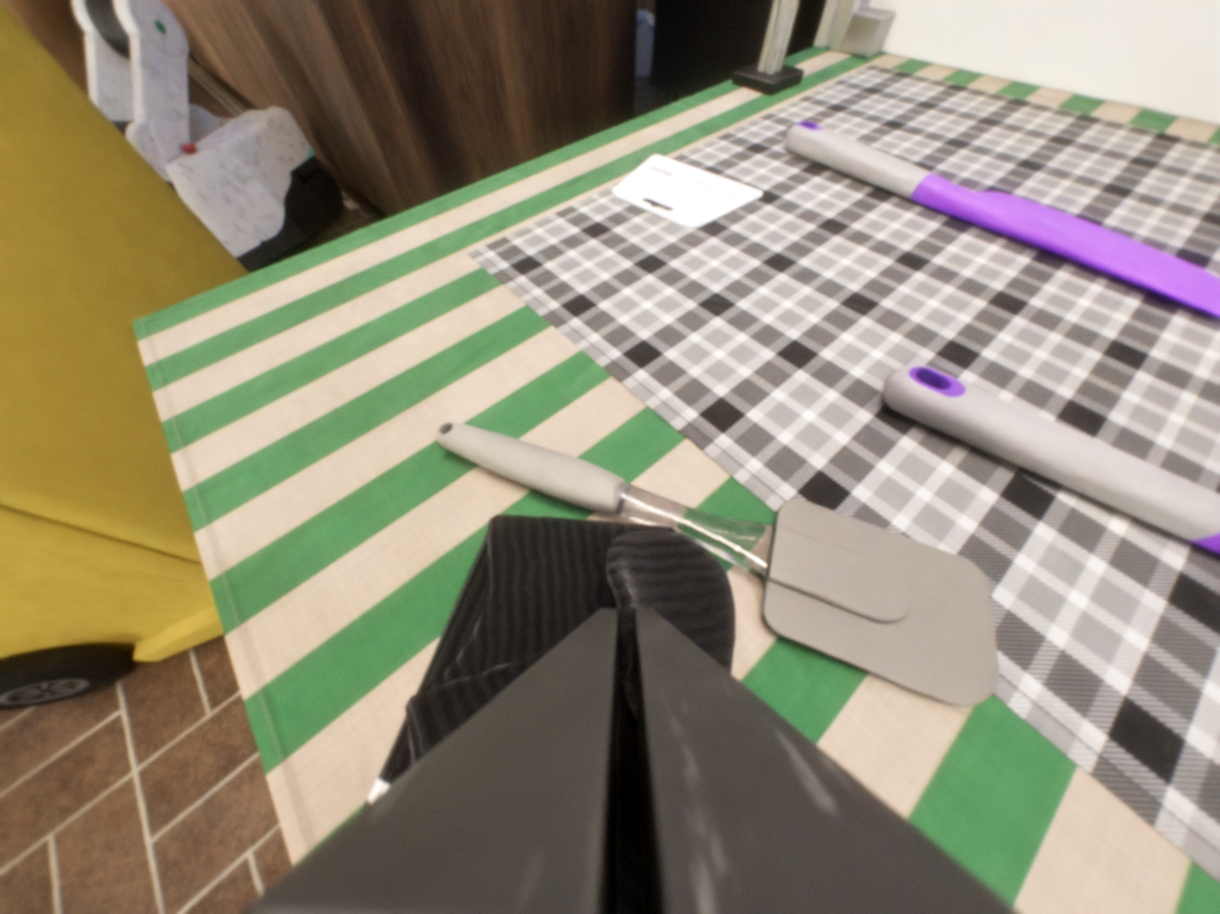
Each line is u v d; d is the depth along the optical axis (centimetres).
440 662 15.3
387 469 20.5
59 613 63.1
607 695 5.8
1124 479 16.8
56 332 49.3
